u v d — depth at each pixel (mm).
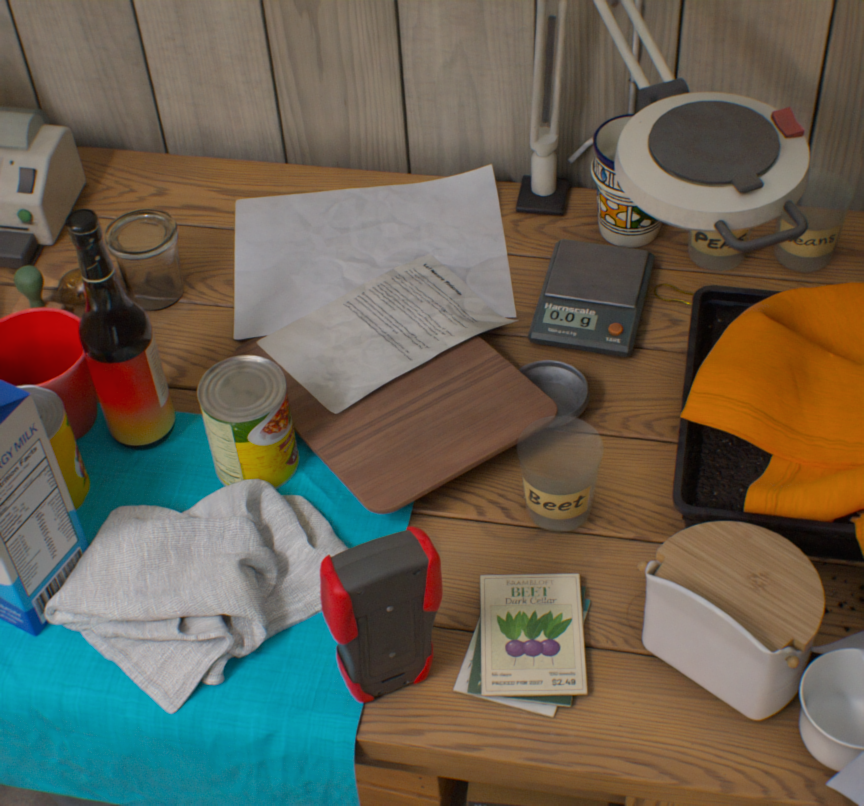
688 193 1108
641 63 1489
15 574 1189
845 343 1360
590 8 1452
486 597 1244
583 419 1379
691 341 1355
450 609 1249
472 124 1586
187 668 1194
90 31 1589
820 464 1265
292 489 1340
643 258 1486
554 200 1570
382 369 1403
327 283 1511
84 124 1690
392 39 1524
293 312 1483
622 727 1168
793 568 1142
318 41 1543
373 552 1093
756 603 1122
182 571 1240
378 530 1304
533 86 1470
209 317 1493
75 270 1487
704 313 1411
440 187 1604
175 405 1417
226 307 1506
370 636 1126
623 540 1287
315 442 1342
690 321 1372
